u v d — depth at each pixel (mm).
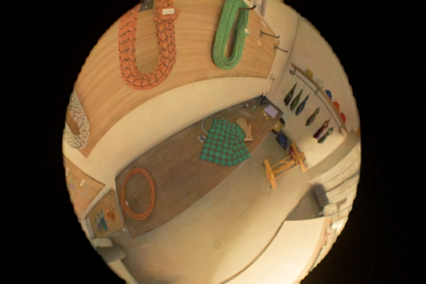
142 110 354
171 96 431
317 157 1094
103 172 271
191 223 879
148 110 383
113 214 261
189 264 521
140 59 164
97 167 210
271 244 609
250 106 950
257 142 671
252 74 683
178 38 191
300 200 1013
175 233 769
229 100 821
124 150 385
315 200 919
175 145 587
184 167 517
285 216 900
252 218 946
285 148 1604
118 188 348
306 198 1009
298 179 1264
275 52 532
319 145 984
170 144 587
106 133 223
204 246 720
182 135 635
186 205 408
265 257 457
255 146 648
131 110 289
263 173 1315
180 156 550
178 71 333
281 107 1660
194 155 564
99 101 107
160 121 493
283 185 1206
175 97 454
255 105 942
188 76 390
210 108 736
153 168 484
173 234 755
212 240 777
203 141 625
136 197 366
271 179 1162
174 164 518
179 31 162
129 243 408
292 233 470
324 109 606
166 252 569
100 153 218
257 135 712
